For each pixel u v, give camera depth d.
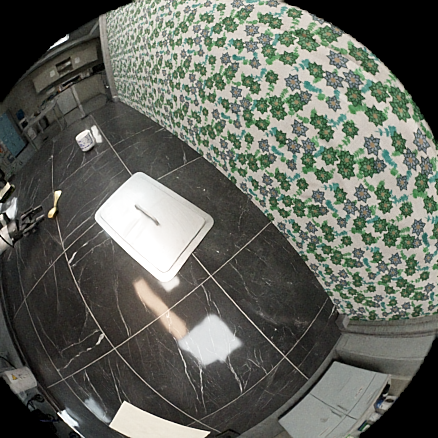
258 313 0.341
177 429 0.187
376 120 0.067
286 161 0.265
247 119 0.261
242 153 0.348
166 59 0.226
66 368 0.201
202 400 0.244
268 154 0.290
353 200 0.185
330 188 0.217
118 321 0.297
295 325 0.335
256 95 0.199
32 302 0.245
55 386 0.145
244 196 0.448
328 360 0.950
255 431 0.613
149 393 0.235
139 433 0.152
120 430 0.140
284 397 0.249
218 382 0.269
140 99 0.497
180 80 0.280
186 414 0.218
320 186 0.235
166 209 0.395
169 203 0.402
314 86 0.109
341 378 0.607
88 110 2.052
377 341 0.548
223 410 0.232
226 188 0.451
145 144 0.491
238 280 0.365
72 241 0.342
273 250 0.401
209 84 0.243
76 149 0.471
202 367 0.283
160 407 0.220
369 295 0.221
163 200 0.403
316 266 0.366
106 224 0.367
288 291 0.366
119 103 0.648
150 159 0.465
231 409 0.234
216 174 0.466
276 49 0.088
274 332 0.326
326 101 0.115
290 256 0.401
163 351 0.288
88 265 0.330
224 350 0.303
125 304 0.314
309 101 0.138
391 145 0.068
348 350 0.809
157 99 0.419
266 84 0.165
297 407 0.660
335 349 0.992
